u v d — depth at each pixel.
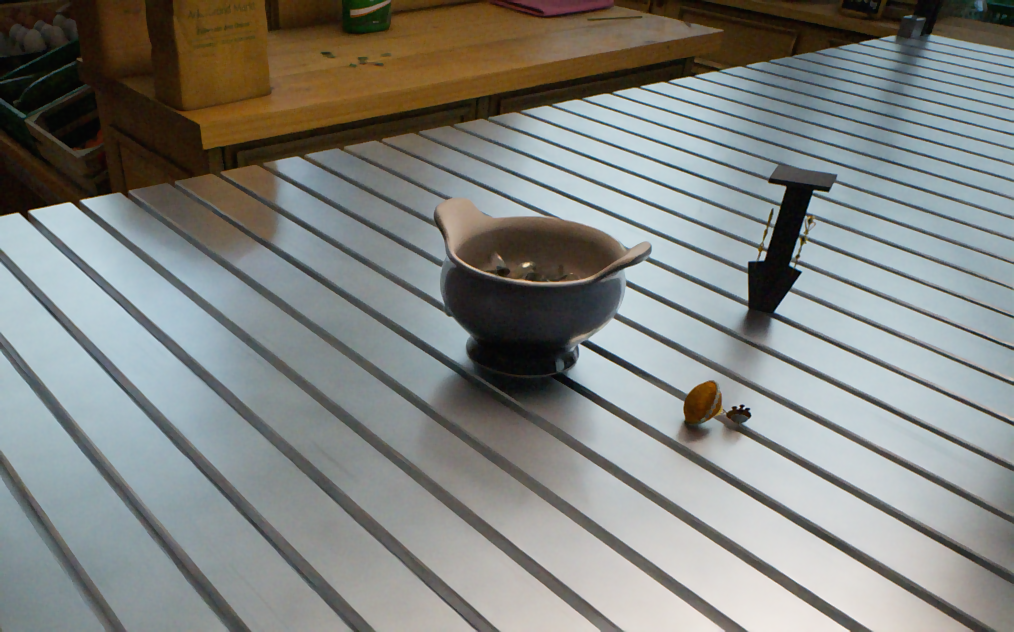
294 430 0.656
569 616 0.515
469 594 0.528
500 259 0.723
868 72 1.399
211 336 0.763
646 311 0.797
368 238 0.917
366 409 0.677
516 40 1.425
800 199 0.734
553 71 1.340
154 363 0.729
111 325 0.777
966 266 0.868
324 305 0.806
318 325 0.778
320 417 0.669
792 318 0.787
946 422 0.665
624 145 1.137
